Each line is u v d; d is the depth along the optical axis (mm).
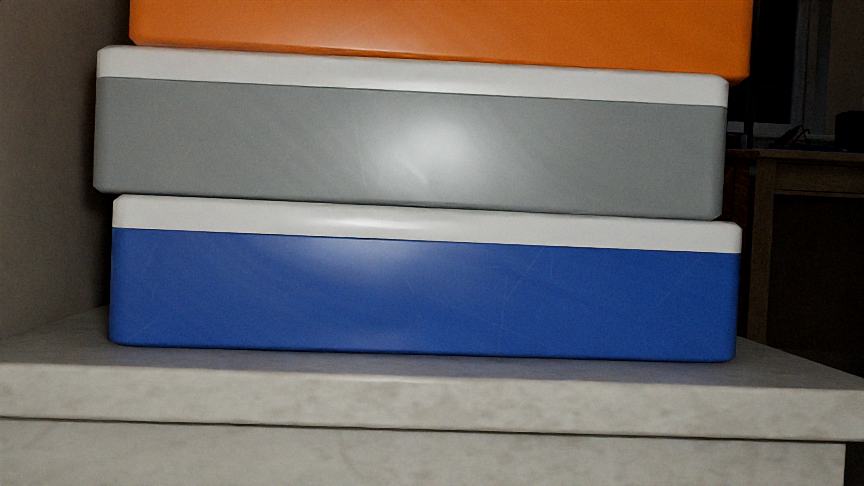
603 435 333
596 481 333
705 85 360
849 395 323
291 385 310
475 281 359
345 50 356
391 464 328
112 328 348
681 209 361
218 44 351
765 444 337
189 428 323
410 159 358
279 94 355
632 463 334
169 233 346
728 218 2437
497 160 359
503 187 359
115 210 347
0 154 384
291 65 355
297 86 356
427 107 357
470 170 358
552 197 360
